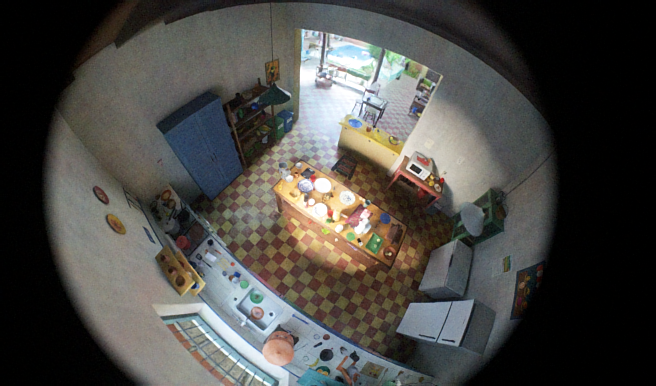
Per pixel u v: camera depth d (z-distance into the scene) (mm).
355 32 2264
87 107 943
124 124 1547
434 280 2305
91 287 376
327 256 3055
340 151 4496
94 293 371
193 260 2056
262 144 4367
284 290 2695
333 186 2769
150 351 415
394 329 2242
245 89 3147
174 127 1960
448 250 2433
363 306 2537
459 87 1800
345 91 6426
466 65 1488
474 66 1400
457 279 1947
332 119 5262
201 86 2328
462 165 2570
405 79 8285
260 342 1544
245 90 3163
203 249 2159
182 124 2052
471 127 2035
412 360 1732
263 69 3180
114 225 1024
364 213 2427
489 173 2174
